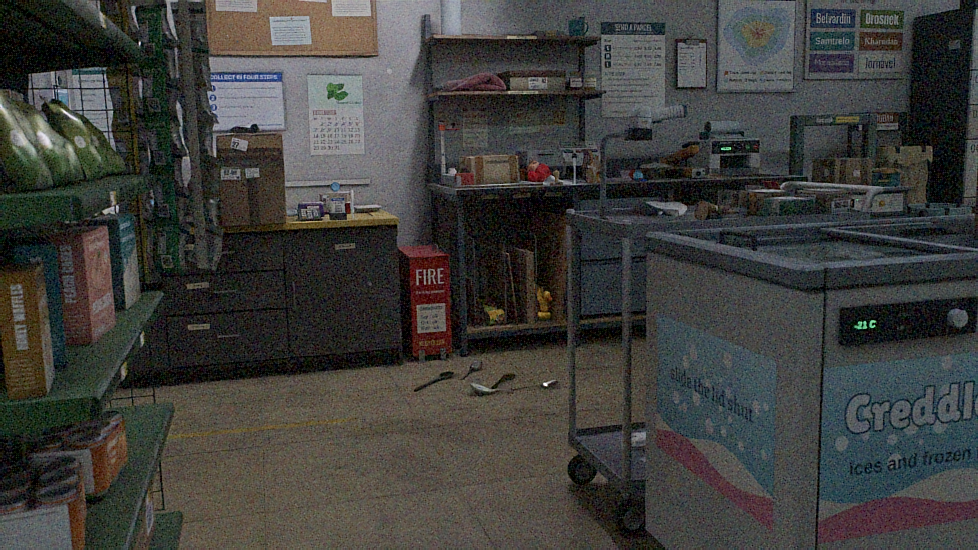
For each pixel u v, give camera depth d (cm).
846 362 157.3
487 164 443.2
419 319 430.0
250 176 384.4
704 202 242.6
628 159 524.3
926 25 556.9
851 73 560.1
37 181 128.1
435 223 493.2
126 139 210.8
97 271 160.8
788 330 157.4
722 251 177.8
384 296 419.1
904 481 164.6
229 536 243.8
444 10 463.7
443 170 465.8
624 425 230.8
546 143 513.0
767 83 545.4
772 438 164.5
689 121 535.7
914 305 158.8
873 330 157.1
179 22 209.5
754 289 167.4
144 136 216.3
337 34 471.3
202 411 360.1
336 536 242.2
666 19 522.2
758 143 513.6
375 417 346.7
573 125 515.9
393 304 420.8
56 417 121.8
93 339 156.0
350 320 416.3
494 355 442.6
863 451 161.0
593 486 272.7
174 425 342.7
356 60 477.1
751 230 217.5
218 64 458.5
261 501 267.3
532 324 448.9
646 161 527.7
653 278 210.2
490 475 283.7
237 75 461.1
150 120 209.8
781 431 161.5
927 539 168.1
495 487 273.7
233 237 396.5
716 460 185.8
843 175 482.7
